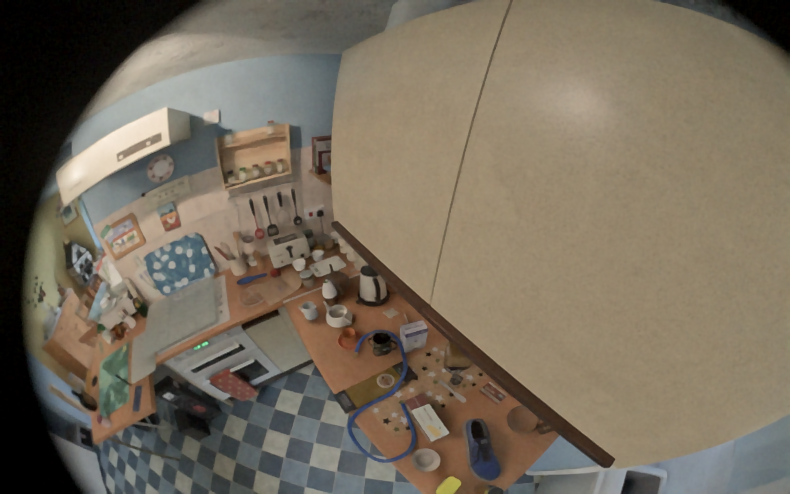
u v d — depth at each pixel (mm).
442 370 1043
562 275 287
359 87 355
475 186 313
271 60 419
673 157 131
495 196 300
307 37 319
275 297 1121
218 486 729
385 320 1189
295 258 1333
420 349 1105
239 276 1178
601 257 239
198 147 547
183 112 283
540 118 197
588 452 353
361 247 683
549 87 164
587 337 299
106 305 424
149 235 591
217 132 572
